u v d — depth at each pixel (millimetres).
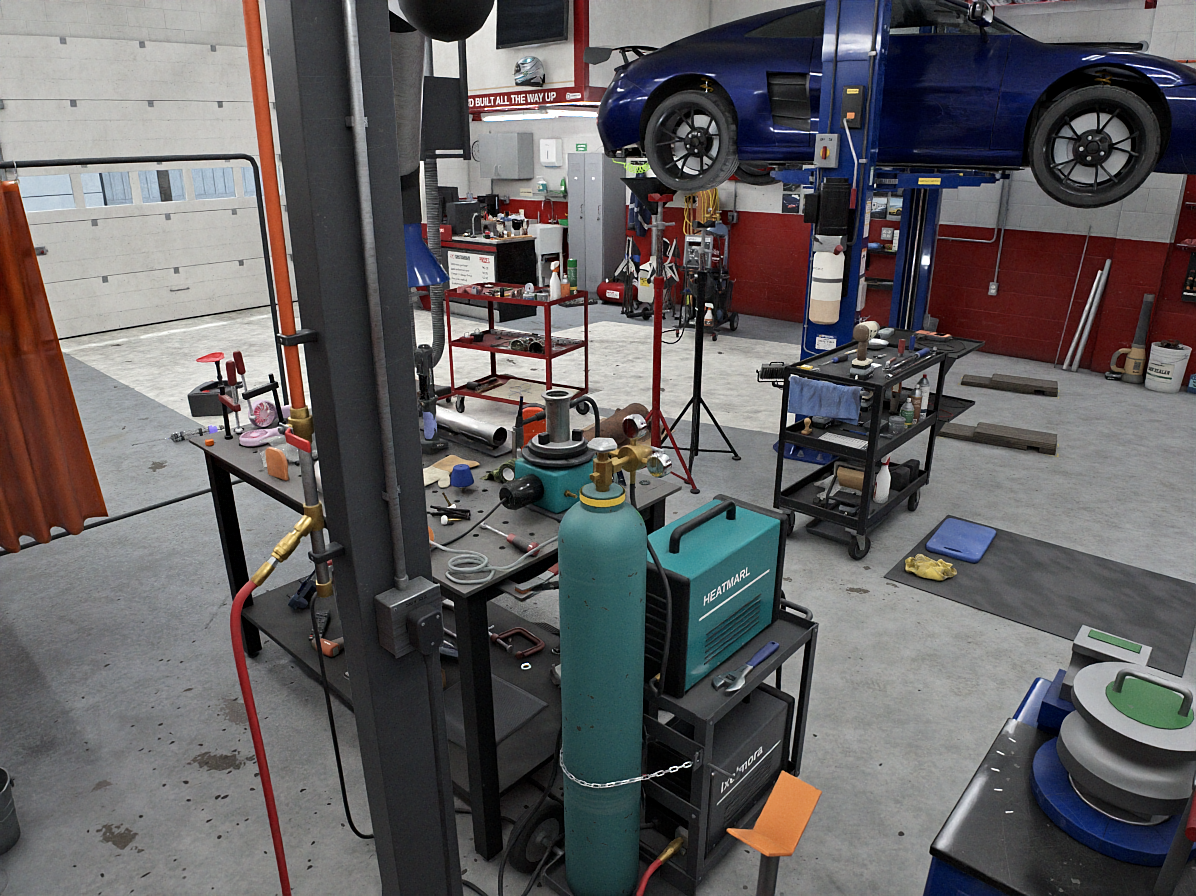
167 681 2820
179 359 7376
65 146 7862
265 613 2853
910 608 3285
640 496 2219
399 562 1390
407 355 1329
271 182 1116
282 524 4051
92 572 3565
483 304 8934
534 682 2486
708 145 5606
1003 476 4628
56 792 2295
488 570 1828
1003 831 1143
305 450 1164
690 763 1697
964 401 4281
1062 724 1207
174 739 2533
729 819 1969
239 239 9471
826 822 2221
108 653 2975
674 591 1690
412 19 1285
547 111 8260
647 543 1624
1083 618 3178
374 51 1152
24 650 2979
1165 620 3148
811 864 2085
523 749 2202
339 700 2737
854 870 2063
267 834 2175
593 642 1566
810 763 2446
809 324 4750
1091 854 1095
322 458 1323
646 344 7828
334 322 1213
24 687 2764
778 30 8069
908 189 6927
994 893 1093
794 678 2852
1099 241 6647
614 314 9278
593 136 10072
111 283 8519
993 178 4757
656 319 4266
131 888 1989
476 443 2602
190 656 2967
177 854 2099
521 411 2365
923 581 3481
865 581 3498
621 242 10121
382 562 1392
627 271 9120
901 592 3407
